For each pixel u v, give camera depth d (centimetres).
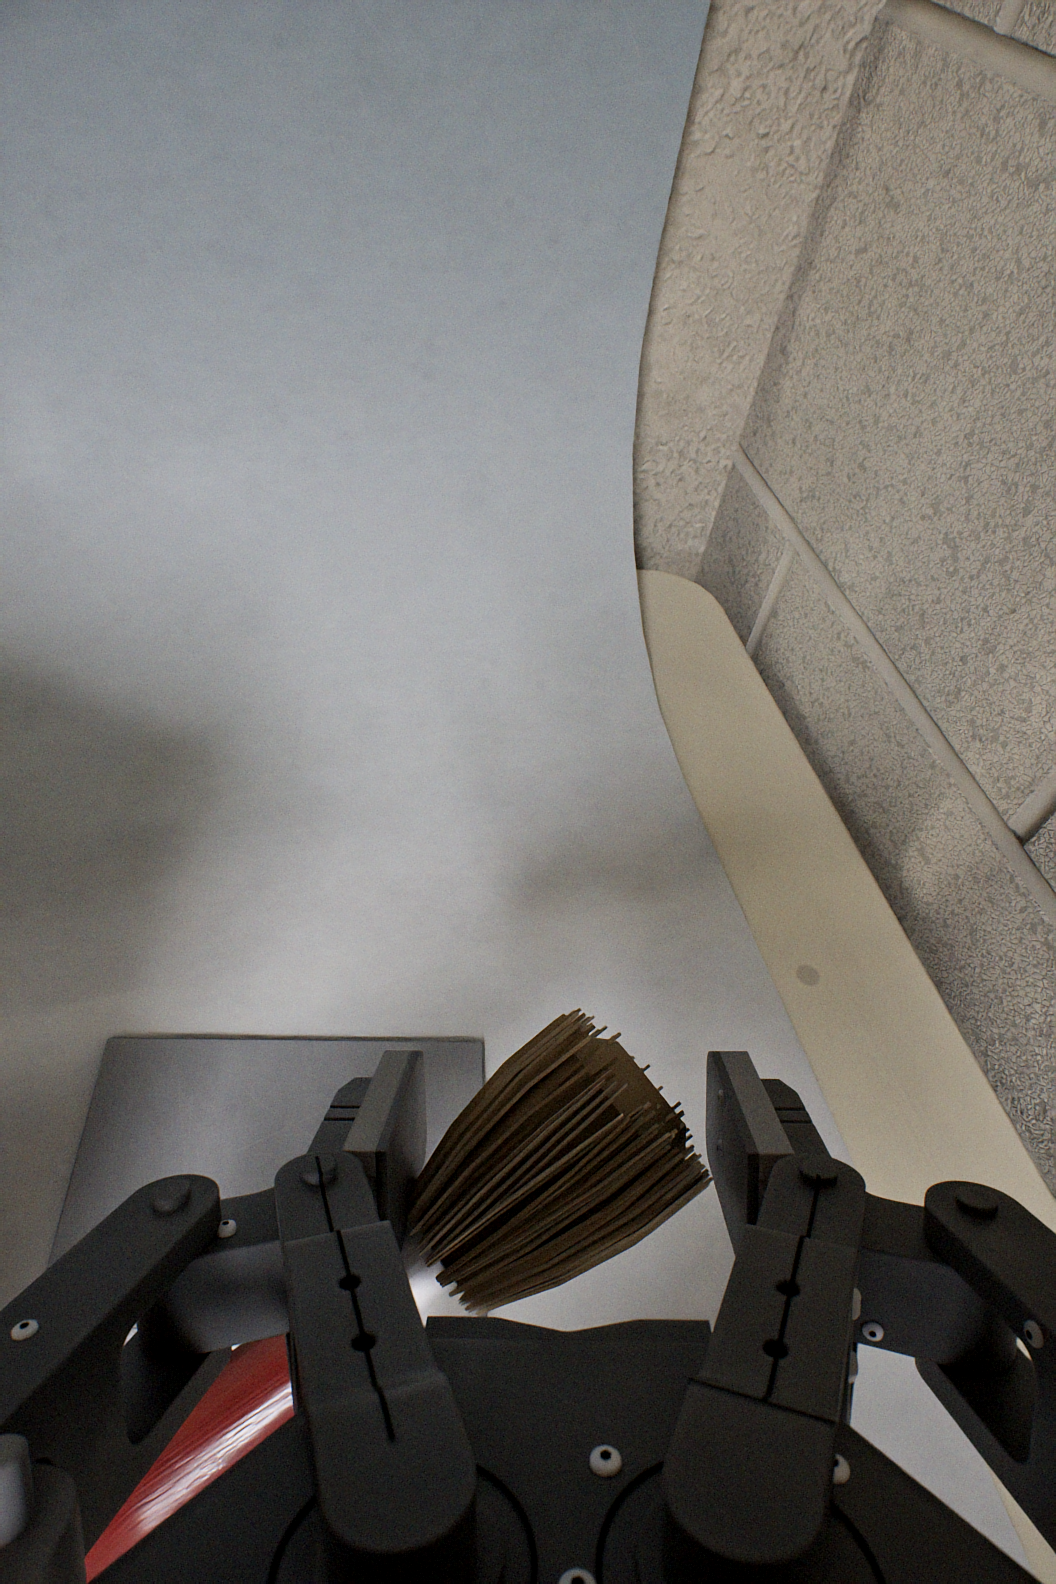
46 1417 9.2
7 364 37.9
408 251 38.7
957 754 38.2
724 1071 15.7
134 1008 32.9
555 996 35.2
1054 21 29.9
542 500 45.4
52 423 39.3
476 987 35.1
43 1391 9.2
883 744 42.3
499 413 43.5
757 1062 34.4
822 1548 7.0
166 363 39.3
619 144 37.4
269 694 42.0
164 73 32.6
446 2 32.8
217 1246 11.9
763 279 45.9
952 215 35.1
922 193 36.5
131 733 40.2
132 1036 32.3
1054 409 31.4
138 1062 31.4
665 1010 35.4
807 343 45.2
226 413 40.7
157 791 39.1
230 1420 14.4
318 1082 31.6
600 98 36.0
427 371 41.9
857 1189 12.1
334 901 36.8
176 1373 11.7
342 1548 6.7
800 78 39.5
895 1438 27.1
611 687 45.5
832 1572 7.3
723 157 41.2
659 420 50.7
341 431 42.2
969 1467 26.8
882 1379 28.0
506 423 43.8
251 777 40.1
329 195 36.5
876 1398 27.7
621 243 40.3
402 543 44.2
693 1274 29.3
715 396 50.3
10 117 32.6
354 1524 6.8
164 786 39.2
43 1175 29.0
